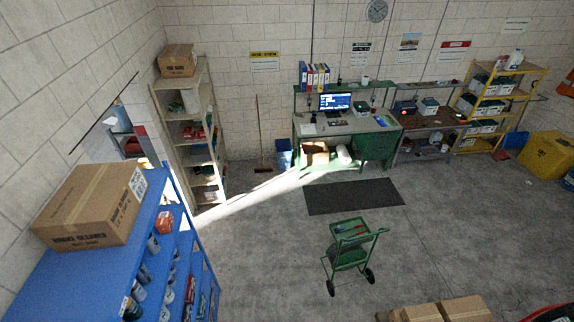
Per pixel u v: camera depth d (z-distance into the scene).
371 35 3.487
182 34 3.146
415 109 4.086
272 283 2.919
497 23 3.636
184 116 2.784
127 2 2.230
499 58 3.590
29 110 1.192
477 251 3.250
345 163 4.234
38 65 1.263
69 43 1.488
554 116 4.432
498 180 4.239
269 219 3.596
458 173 4.360
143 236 1.242
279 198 3.894
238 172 4.326
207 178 3.435
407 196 3.950
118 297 1.028
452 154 4.394
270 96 3.856
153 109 2.581
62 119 1.386
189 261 1.875
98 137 5.058
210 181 3.466
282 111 4.054
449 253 3.225
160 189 1.481
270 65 3.550
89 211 1.110
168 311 1.574
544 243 3.347
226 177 4.063
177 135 3.089
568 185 4.035
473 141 4.703
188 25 3.092
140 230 1.268
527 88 4.471
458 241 3.357
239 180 4.181
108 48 1.880
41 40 1.294
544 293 2.864
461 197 3.945
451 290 2.879
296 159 4.334
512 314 2.698
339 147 4.349
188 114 2.817
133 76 2.223
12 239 1.063
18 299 1.019
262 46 3.373
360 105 3.943
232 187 4.059
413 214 3.687
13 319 0.965
